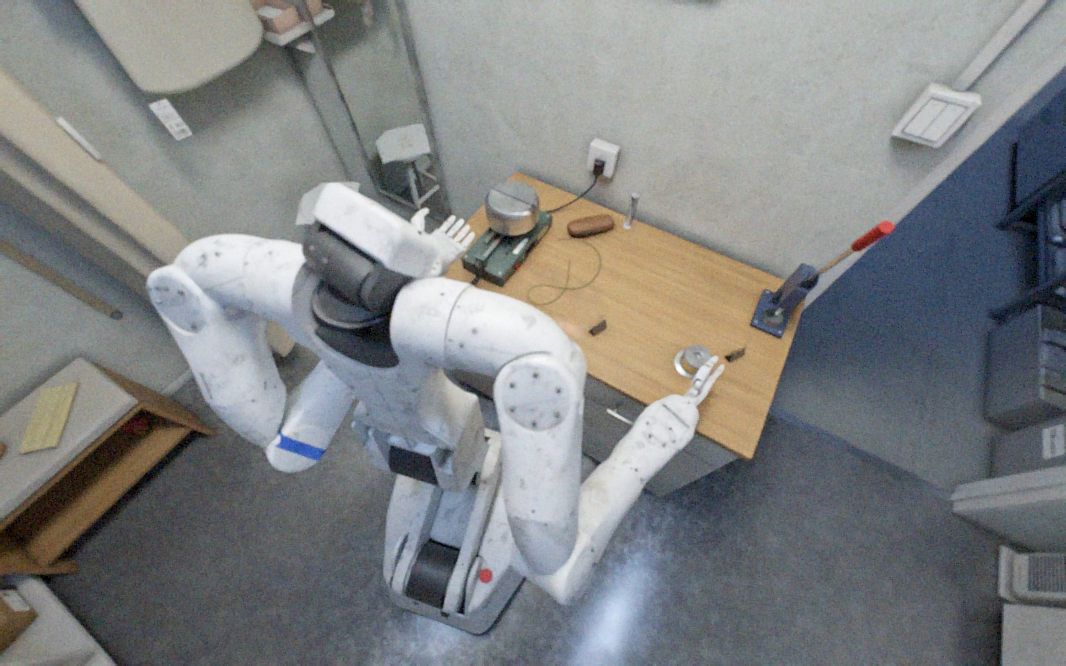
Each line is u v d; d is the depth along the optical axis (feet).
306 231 6.922
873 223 3.200
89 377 4.716
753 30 2.696
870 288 7.164
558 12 3.253
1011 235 7.784
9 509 4.091
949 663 4.554
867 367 6.393
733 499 5.424
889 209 3.067
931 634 4.686
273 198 6.146
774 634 4.691
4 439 4.354
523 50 3.651
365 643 4.660
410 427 2.104
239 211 5.801
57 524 4.879
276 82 5.431
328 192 1.357
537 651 4.619
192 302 1.565
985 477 5.555
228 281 1.483
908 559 5.066
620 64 3.303
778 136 3.091
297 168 6.254
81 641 4.410
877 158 2.866
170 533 5.239
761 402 3.316
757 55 2.785
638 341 3.606
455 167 5.389
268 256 1.464
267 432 1.925
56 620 4.505
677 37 2.953
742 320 3.713
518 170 4.816
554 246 4.169
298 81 5.668
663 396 3.345
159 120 4.572
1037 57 2.159
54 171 3.044
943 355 6.495
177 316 1.632
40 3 3.520
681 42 2.963
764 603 4.841
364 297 1.300
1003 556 5.025
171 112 4.103
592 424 4.461
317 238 1.379
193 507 5.395
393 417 2.055
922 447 5.763
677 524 5.274
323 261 1.341
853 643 4.647
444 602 3.847
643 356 3.531
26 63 3.604
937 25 2.259
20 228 4.038
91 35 3.852
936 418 5.975
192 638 4.689
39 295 4.389
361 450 5.766
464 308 1.361
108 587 4.943
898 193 2.959
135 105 4.343
